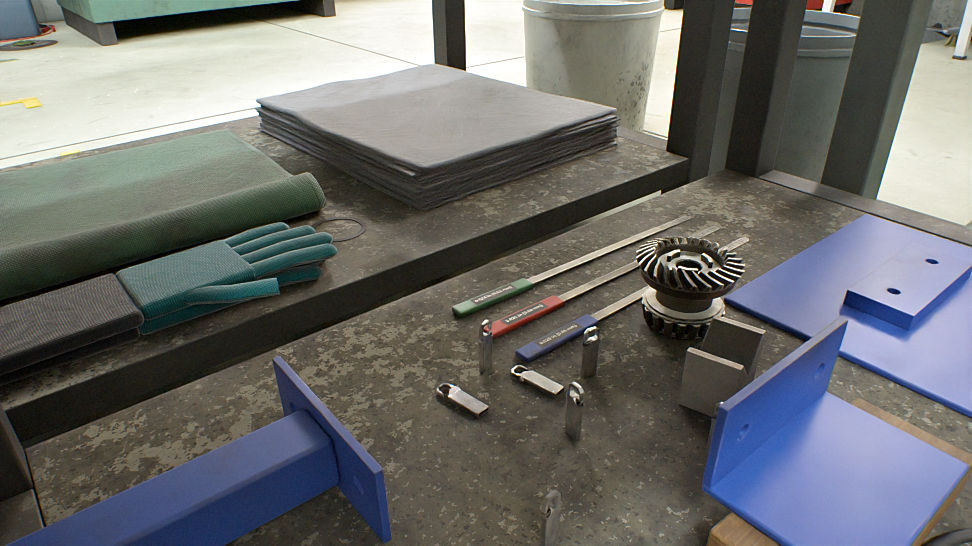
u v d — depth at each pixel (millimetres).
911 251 675
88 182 897
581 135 982
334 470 421
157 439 482
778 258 711
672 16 3048
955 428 481
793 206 830
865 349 557
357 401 517
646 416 498
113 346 578
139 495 371
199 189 870
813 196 857
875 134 837
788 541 357
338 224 798
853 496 382
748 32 856
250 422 497
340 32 2767
